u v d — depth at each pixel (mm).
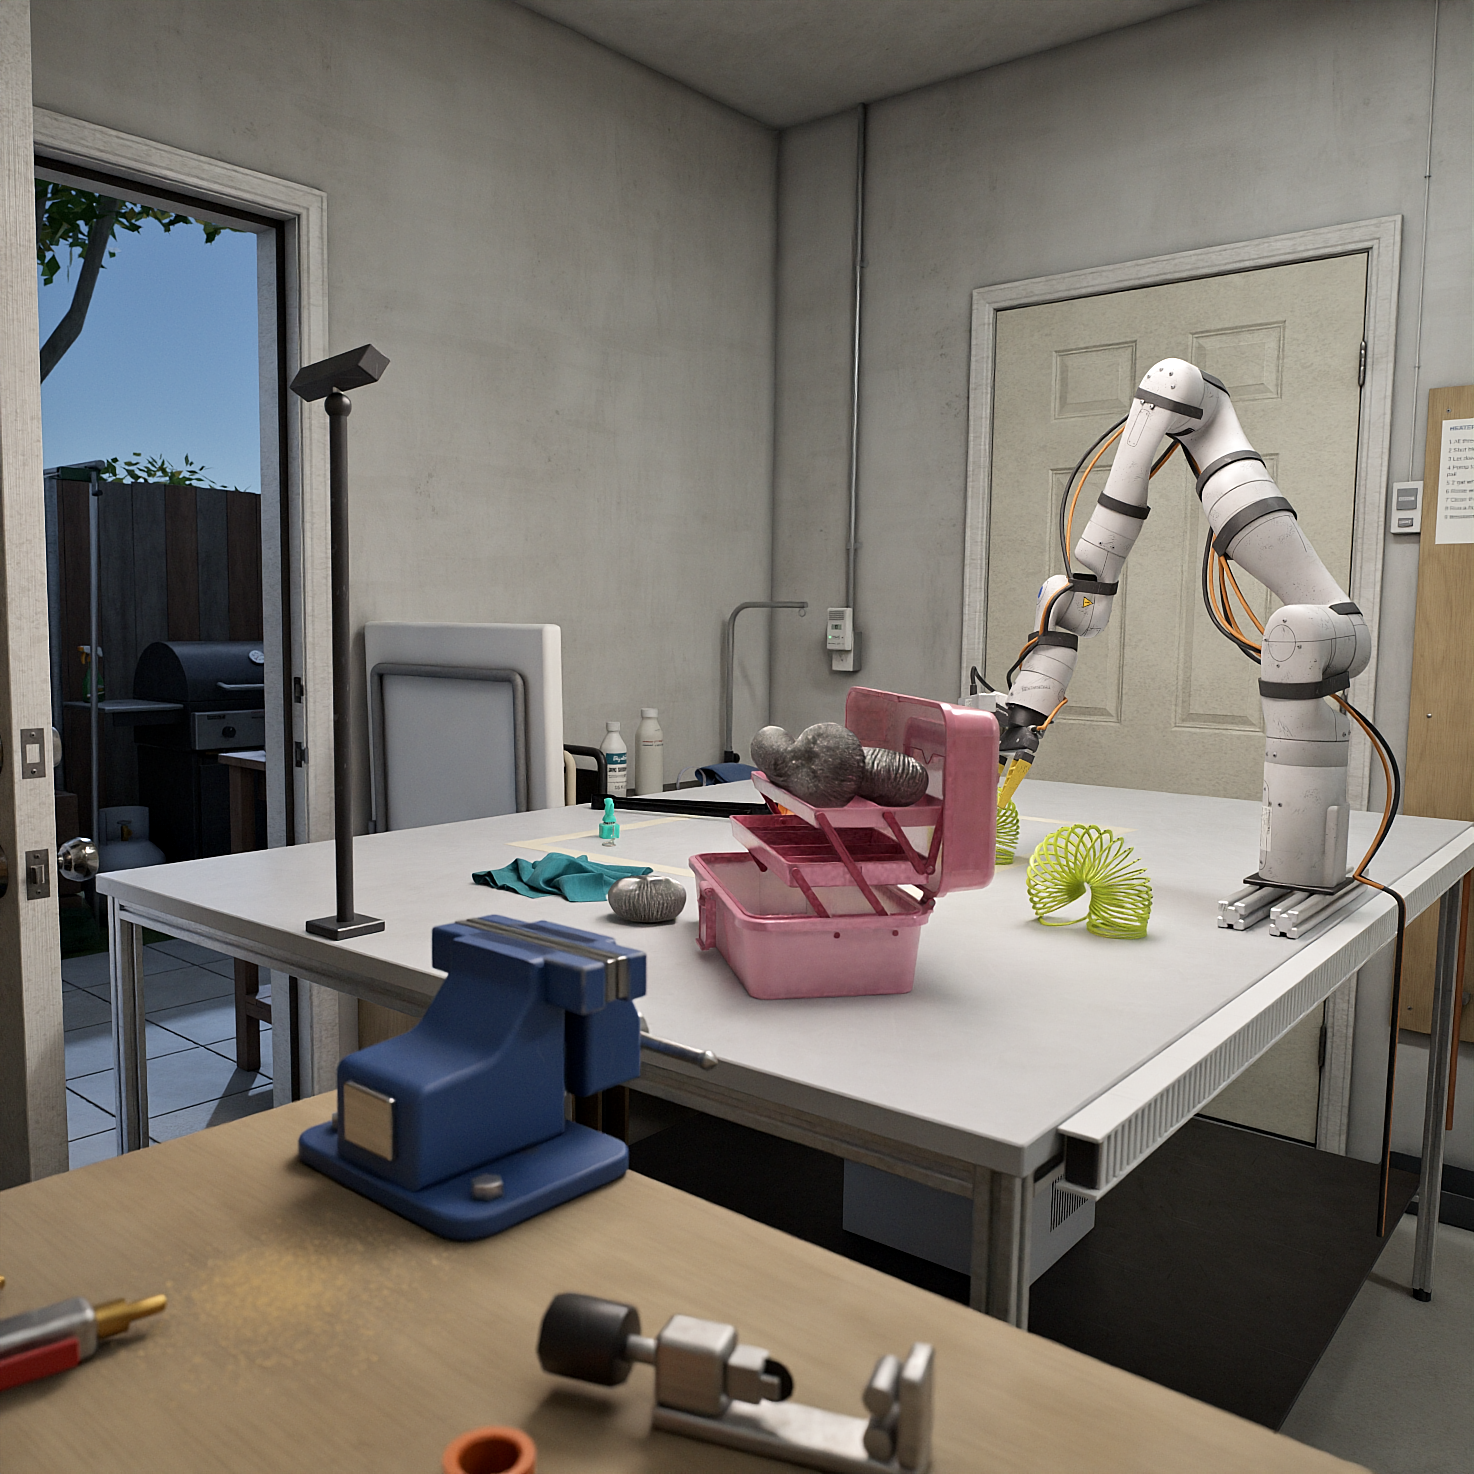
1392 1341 2174
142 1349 546
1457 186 2631
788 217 3759
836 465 3703
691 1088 1018
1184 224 3005
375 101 2726
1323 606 1482
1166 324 3048
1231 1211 2167
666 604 3539
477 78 2925
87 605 5348
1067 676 1781
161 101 2379
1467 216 2623
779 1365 489
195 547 5690
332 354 2693
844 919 1117
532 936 777
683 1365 492
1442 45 2631
